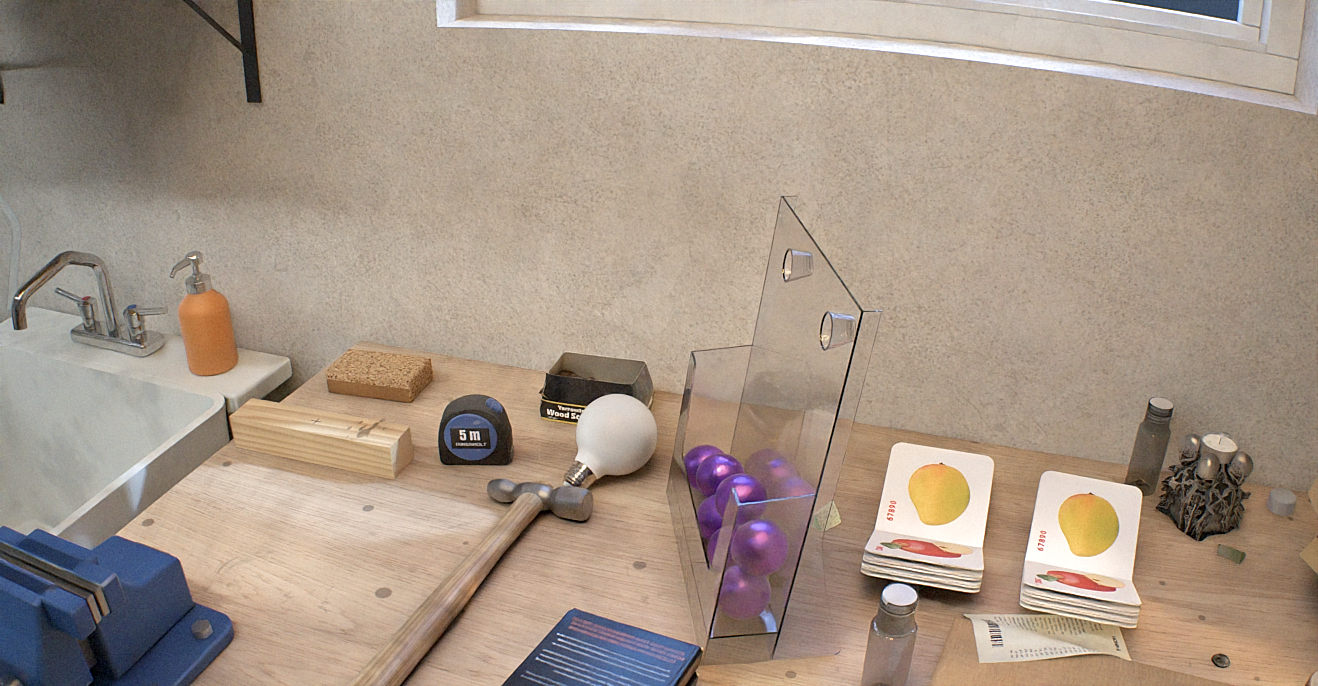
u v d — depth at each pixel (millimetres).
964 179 966
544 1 1119
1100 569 859
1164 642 777
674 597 852
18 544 683
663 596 853
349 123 1165
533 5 1125
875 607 837
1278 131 837
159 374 1289
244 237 1294
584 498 936
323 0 1105
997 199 963
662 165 1064
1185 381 972
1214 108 852
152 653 743
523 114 1089
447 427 1007
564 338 1196
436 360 1241
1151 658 762
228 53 1179
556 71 1056
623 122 1057
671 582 870
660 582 870
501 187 1137
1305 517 923
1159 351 969
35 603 626
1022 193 952
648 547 914
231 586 847
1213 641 773
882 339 1067
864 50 944
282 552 895
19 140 1375
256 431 1035
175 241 1341
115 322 1352
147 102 1255
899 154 977
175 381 1273
